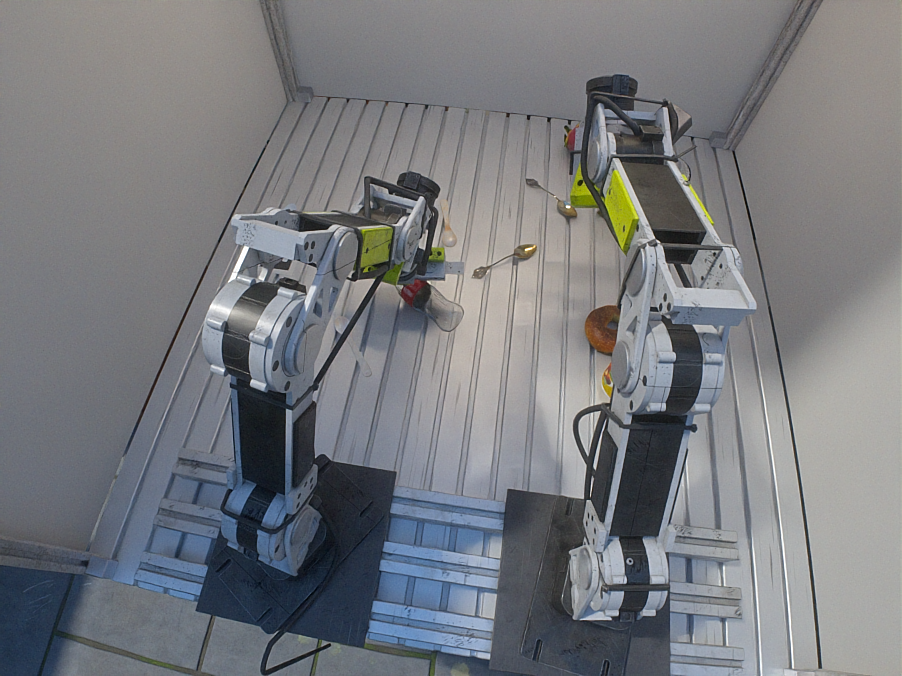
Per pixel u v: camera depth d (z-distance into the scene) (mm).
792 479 716
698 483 716
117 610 1250
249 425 444
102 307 653
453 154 1050
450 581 619
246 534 473
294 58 1068
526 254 918
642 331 379
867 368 610
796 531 679
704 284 397
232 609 594
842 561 598
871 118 636
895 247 580
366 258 466
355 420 765
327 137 1078
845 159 691
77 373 621
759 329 844
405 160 1041
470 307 864
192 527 647
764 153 936
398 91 1112
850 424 628
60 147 539
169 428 756
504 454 739
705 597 611
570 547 591
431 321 850
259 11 937
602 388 791
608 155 484
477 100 1103
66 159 551
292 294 369
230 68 875
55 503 601
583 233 945
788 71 862
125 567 655
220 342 361
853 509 596
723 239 942
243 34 896
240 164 975
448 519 656
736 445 743
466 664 1207
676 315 341
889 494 541
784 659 598
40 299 546
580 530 633
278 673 1191
